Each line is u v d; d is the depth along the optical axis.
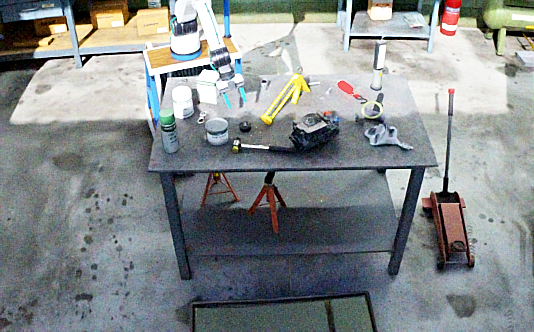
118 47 4.437
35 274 2.901
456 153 3.664
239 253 2.775
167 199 2.493
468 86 4.288
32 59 4.702
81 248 3.057
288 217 2.958
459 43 4.826
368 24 4.692
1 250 3.022
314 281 2.897
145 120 3.960
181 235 2.661
